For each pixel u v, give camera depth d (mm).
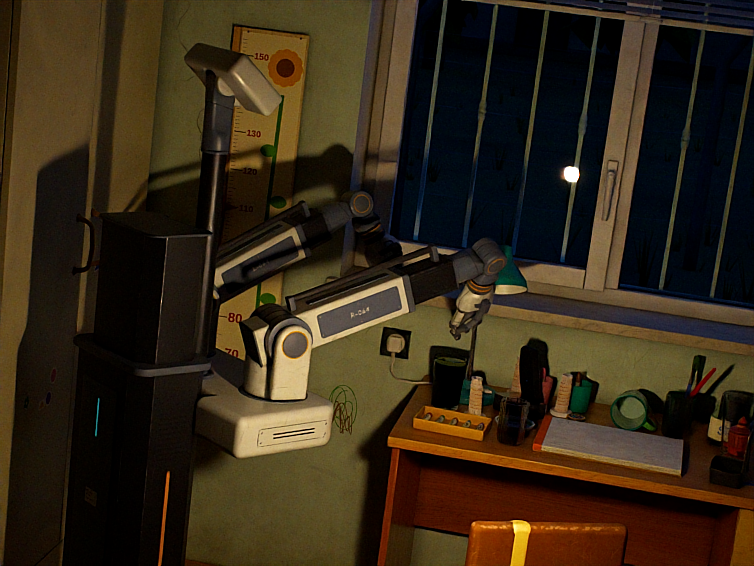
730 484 3415
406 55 4064
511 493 4007
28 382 3433
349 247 4122
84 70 3474
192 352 3173
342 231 4019
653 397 3947
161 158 4075
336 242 4028
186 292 3124
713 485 3420
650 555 3968
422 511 4064
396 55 4069
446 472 4030
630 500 3949
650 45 3960
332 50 3930
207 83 3187
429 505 4057
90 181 3626
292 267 4065
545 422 3683
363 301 3254
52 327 3528
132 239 3097
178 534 3237
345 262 4097
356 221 3644
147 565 3202
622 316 3985
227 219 4058
